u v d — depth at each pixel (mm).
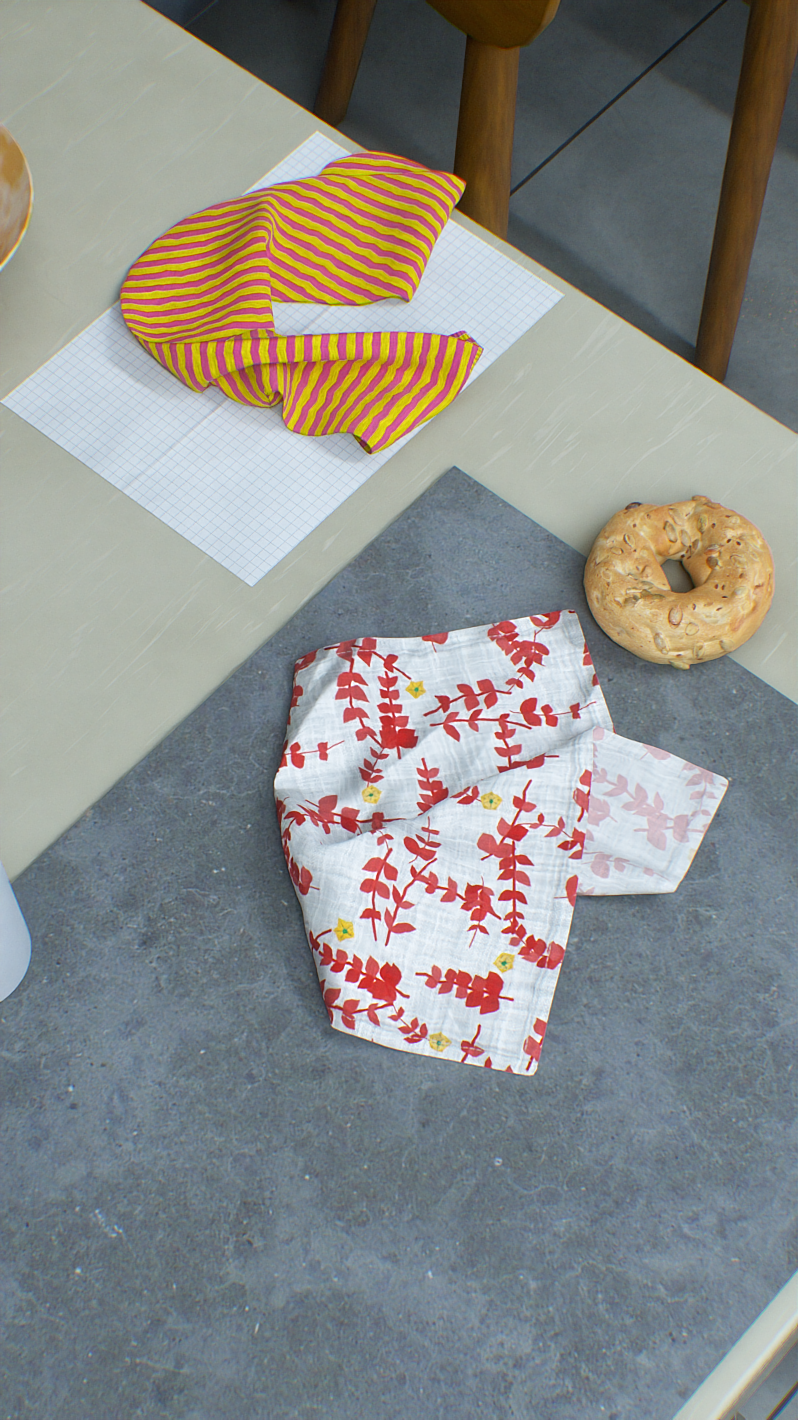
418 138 2608
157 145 1620
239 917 1378
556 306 1566
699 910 1382
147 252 1580
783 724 1433
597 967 1366
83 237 1587
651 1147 1321
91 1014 1352
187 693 1443
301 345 1509
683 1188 1312
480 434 1523
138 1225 1301
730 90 2639
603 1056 1344
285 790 1400
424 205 1582
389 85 2639
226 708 1435
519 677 1444
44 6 1672
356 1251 1296
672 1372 1269
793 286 2527
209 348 1509
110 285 1571
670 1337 1277
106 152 1617
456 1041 1345
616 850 1393
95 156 1616
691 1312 1283
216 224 1588
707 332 2430
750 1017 1354
